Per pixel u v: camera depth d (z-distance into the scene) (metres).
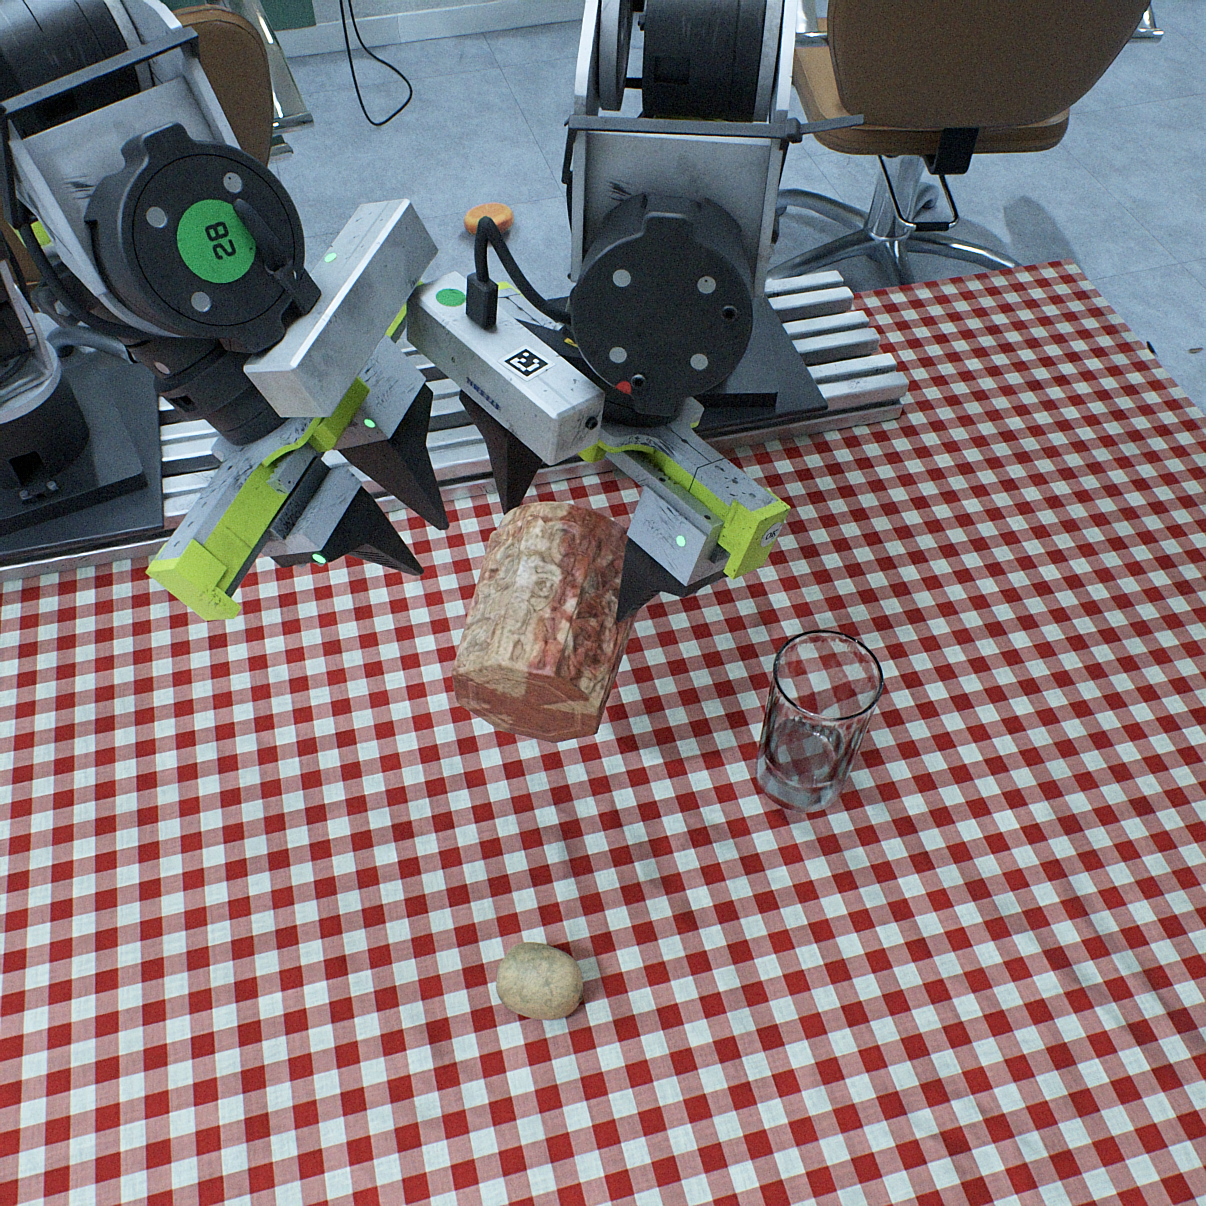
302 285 0.402
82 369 0.922
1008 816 0.757
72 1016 0.669
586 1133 0.634
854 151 2.010
